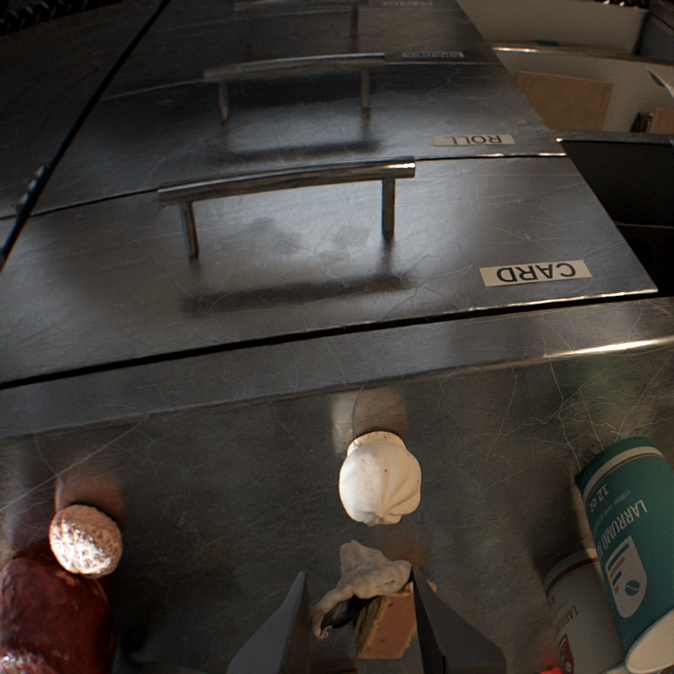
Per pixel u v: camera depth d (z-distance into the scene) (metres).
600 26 1.046
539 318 0.332
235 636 0.355
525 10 0.974
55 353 0.235
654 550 0.329
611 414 0.365
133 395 0.234
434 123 0.476
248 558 0.313
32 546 0.233
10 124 0.380
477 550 0.399
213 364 0.259
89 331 0.251
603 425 0.368
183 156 0.379
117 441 0.228
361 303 0.311
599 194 0.638
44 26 0.584
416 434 0.309
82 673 0.230
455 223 0.379
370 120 0.461
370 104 0.483
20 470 0.206
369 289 0.320
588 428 0.364
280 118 0.441
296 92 0.480
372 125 0.455
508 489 0.370
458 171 0.427
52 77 0.458
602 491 0.369
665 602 0.308
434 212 0.383
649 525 0.339
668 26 1.010
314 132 0.432
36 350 0.232
